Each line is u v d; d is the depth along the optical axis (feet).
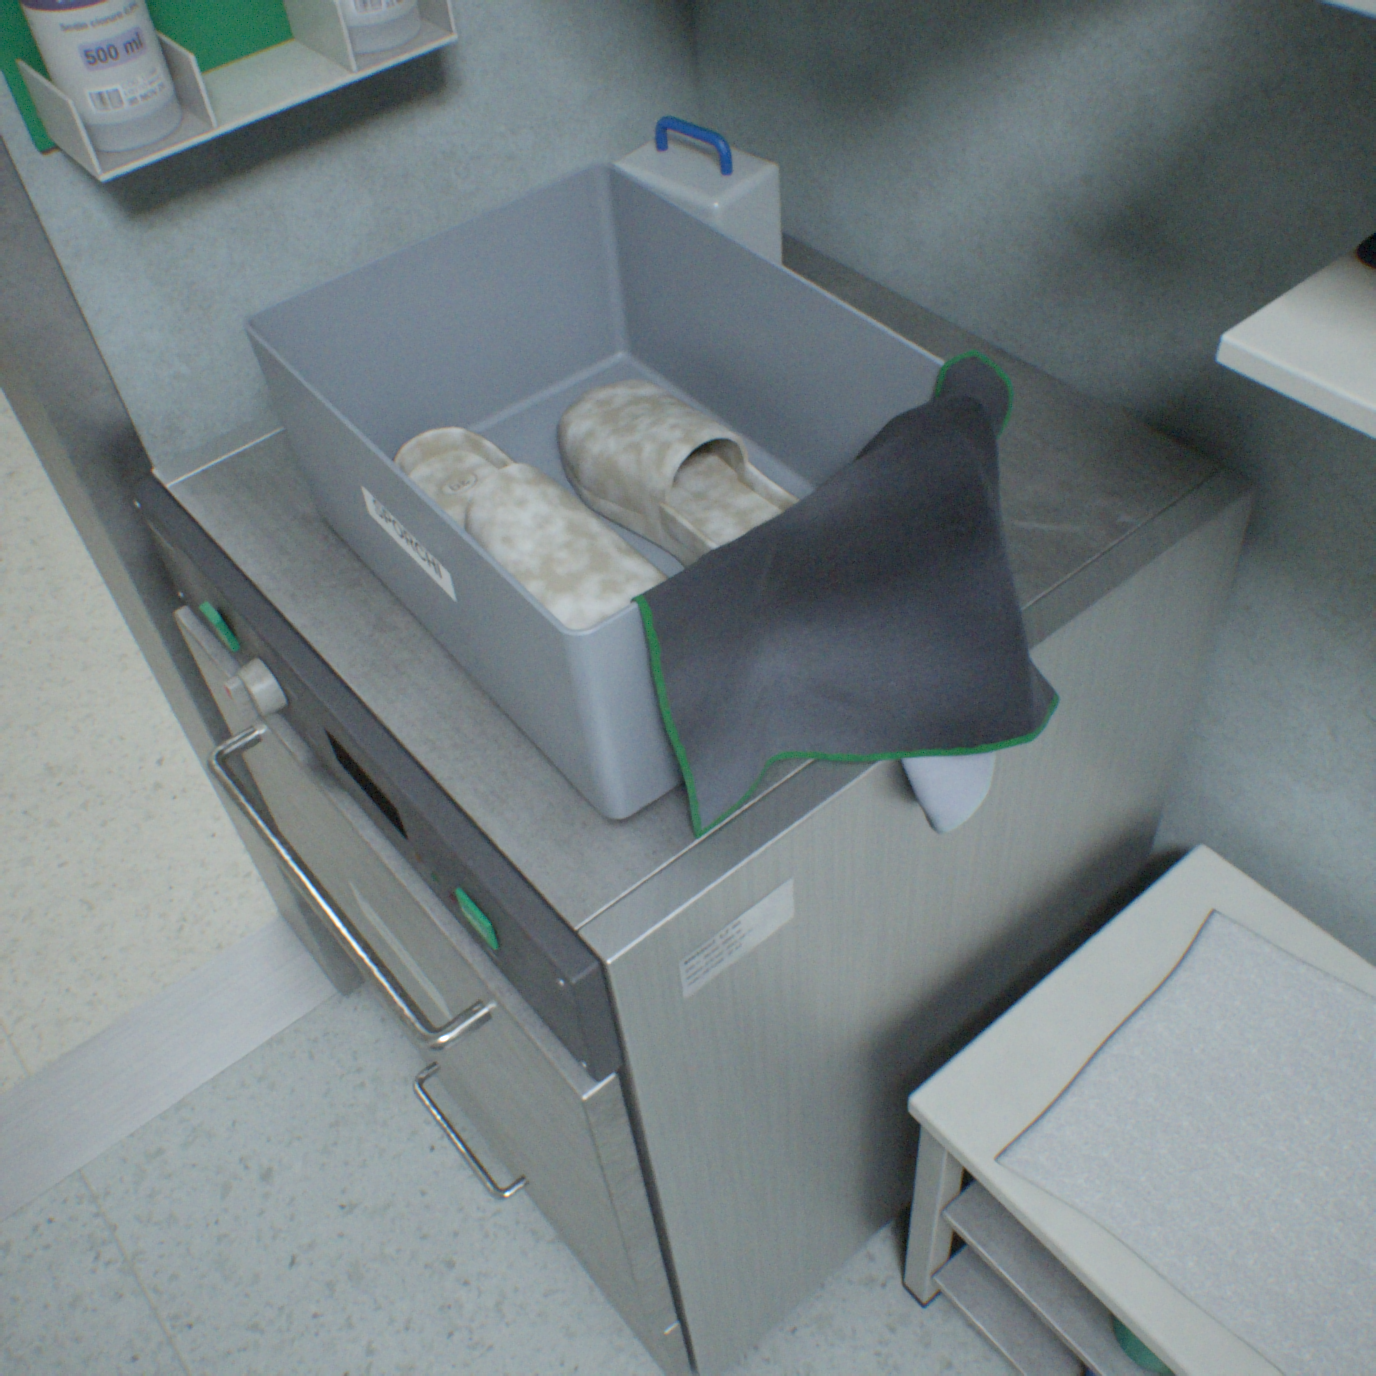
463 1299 4.837
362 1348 4.754
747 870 2.672
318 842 3.990
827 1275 4.633
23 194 3.202
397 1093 5.378
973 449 2.589
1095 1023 3.742
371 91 3.628
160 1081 5.489
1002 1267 3.959
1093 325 3.529
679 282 3.381
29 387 3.498
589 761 2.603
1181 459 3.329
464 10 3.669
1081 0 3.064
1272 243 3.005
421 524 2.692
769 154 4.190
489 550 2.986
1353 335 2.367
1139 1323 3.238
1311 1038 3.649
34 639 7.270
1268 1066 3.609
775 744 2.788
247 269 3.681
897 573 2.611
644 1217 3.368
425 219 3.943
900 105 3.659
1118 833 4.012
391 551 3.011
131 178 3.360
